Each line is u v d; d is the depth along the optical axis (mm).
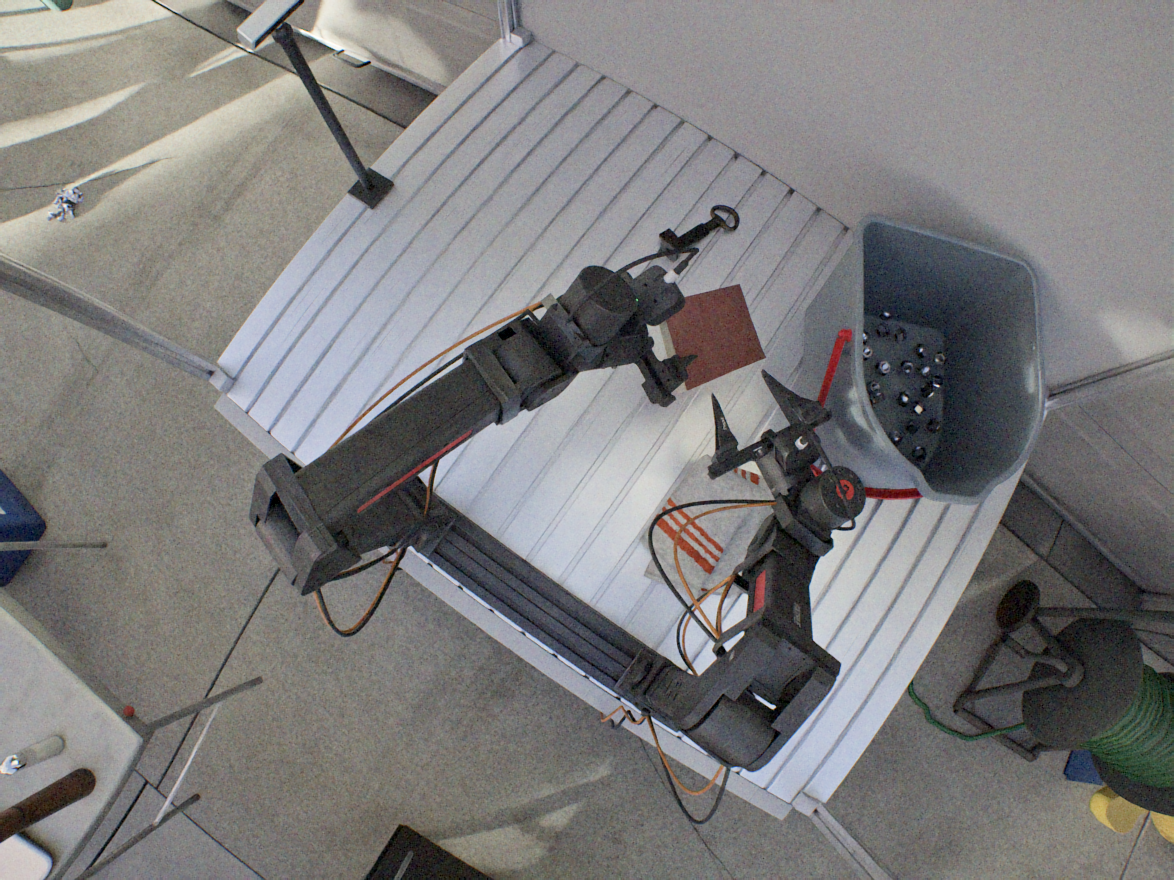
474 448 959
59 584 1609
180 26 1907
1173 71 459
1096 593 1703
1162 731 1128
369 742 1593
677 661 924
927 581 950
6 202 1786
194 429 1695
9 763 839
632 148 1036
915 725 1637
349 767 1579
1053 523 1731
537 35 1046
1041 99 553
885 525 960
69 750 923
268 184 1809
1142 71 470
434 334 981
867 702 922
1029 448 715
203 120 1845
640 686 752
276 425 955
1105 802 1562
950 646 1672
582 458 961
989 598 1694
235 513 1667
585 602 933
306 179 1813
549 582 896
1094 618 1327
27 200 1789
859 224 747
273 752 1574
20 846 897
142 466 1674
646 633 929
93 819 912
